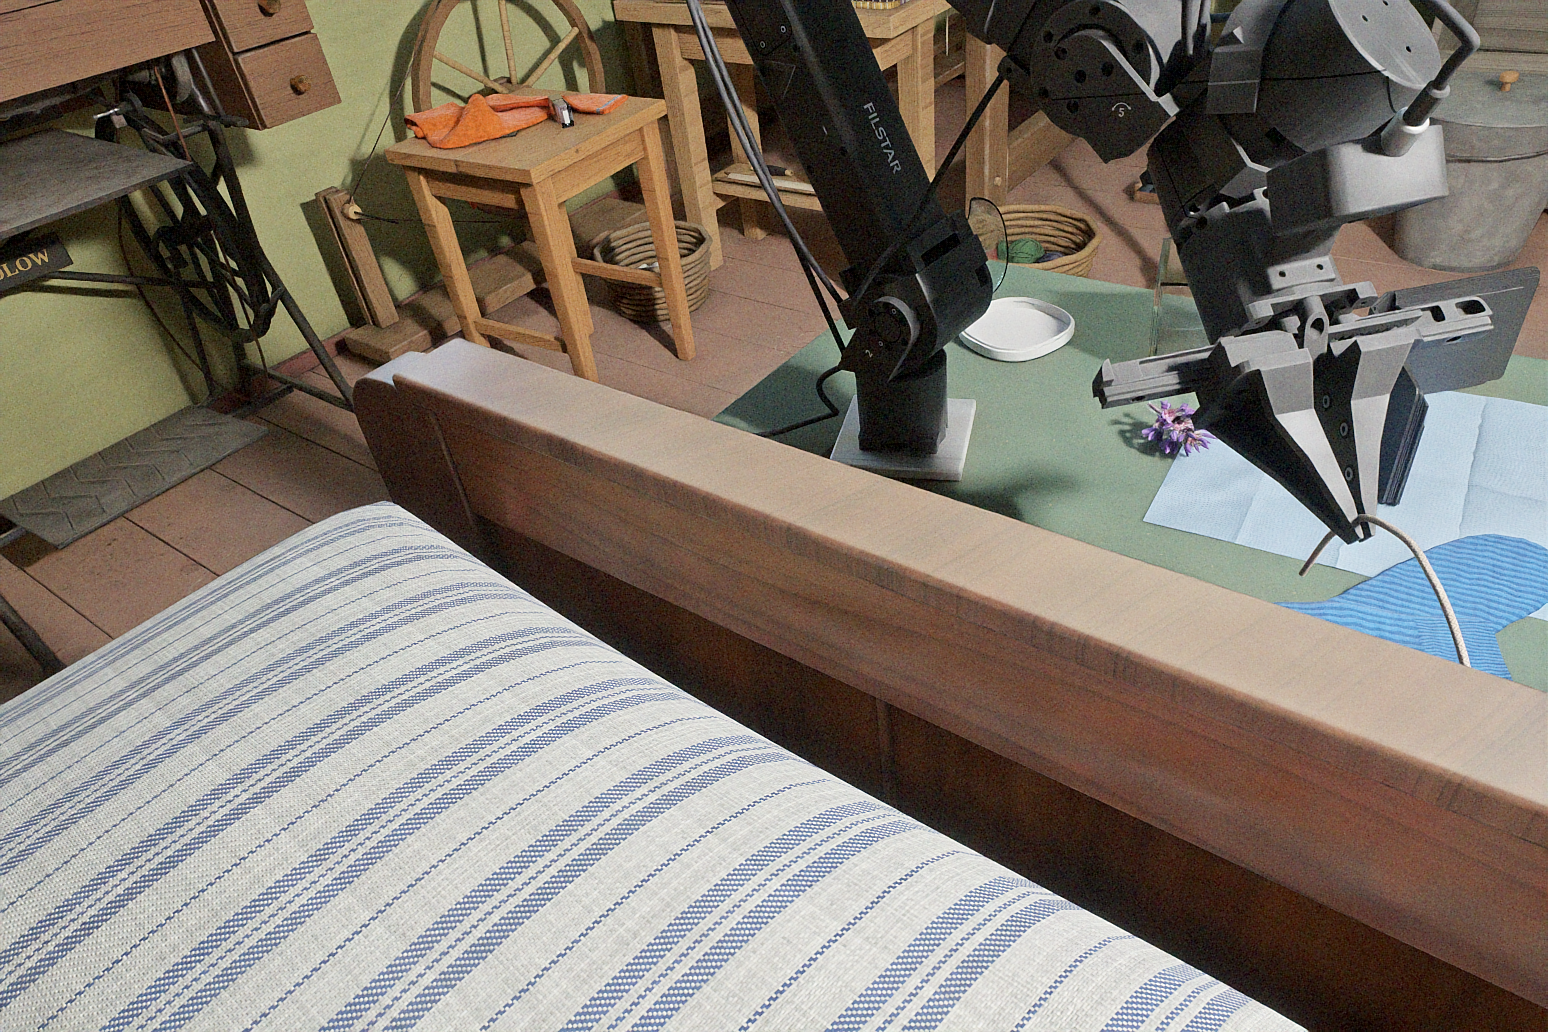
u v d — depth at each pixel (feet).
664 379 6.059
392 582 1.231
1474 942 1.028
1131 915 1.399
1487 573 1.844
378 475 5.589
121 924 0.828
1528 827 0.895
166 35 4.114
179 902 0.834
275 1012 0.756
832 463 1.384
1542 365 2.348
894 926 0.822
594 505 1.597
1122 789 1.218
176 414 5.662
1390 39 1.346
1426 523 1.981
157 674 1.112
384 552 1.317
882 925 0.821
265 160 6.105
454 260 5.561
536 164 4.762
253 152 6.038
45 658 4.467
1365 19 1.341
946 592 1.181
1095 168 7.825
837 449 2.337
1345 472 1.433
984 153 6.458
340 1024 0.747
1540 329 5.430
